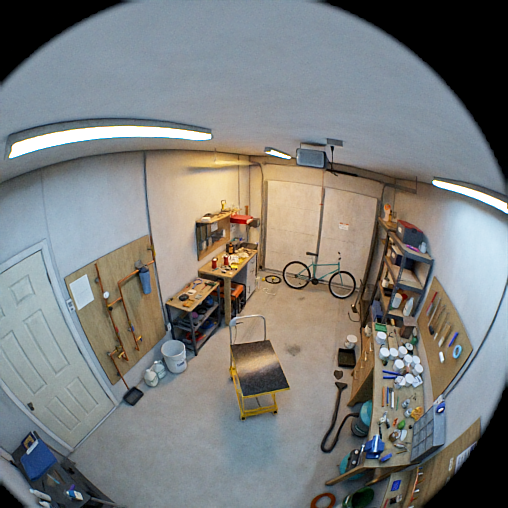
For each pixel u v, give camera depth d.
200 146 2.266
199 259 3.448
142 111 0.606
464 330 0.813
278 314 3.960
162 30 0.125
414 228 1.881
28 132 0.313
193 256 3.317
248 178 4.529
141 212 2.199
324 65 0.225
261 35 0.156
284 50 0.202
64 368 1.586
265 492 1.361
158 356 2.985
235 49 0.219
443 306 1.239
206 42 0.188
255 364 2.205
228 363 3.020
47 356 1.403
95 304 1.877
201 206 3.202
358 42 0.089
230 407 2.385
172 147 2.100
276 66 0.284
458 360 0.787
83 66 0.158
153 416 2.226
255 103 0.611
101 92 0.322
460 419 0.435
